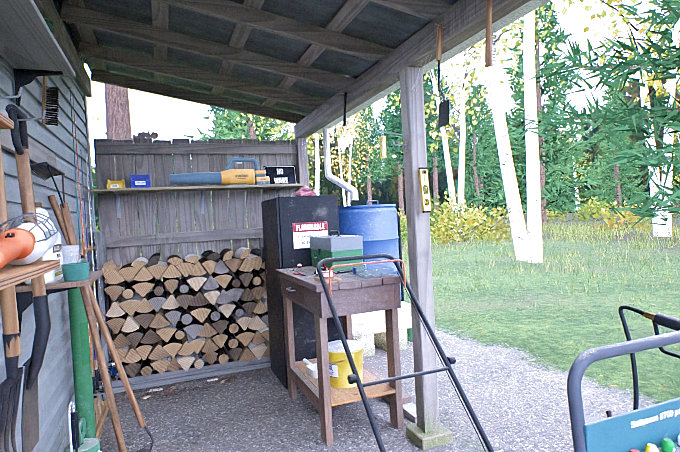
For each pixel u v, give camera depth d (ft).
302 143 13.537
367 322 12.607
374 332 12.685
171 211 12.749
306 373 9.546
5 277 2.303
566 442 7.627
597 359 2.918
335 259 7.556
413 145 7.648
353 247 9.506
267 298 11.949
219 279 11.776
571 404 2.849
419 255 7.706
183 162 12.851
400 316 12.969
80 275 5.484
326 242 9.544
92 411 7.974
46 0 7.410
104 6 8.566
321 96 12.301
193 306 11.926
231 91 12.773
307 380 9.137
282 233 10.495
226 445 8.149
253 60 9.709
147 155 12.520
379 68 8.532
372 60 8.714
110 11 8.742
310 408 9.528
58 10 9.215
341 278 8.300
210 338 11.684
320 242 9.888
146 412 9.789
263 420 9.067
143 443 8.398
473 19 5.983
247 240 13.502
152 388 11.215
